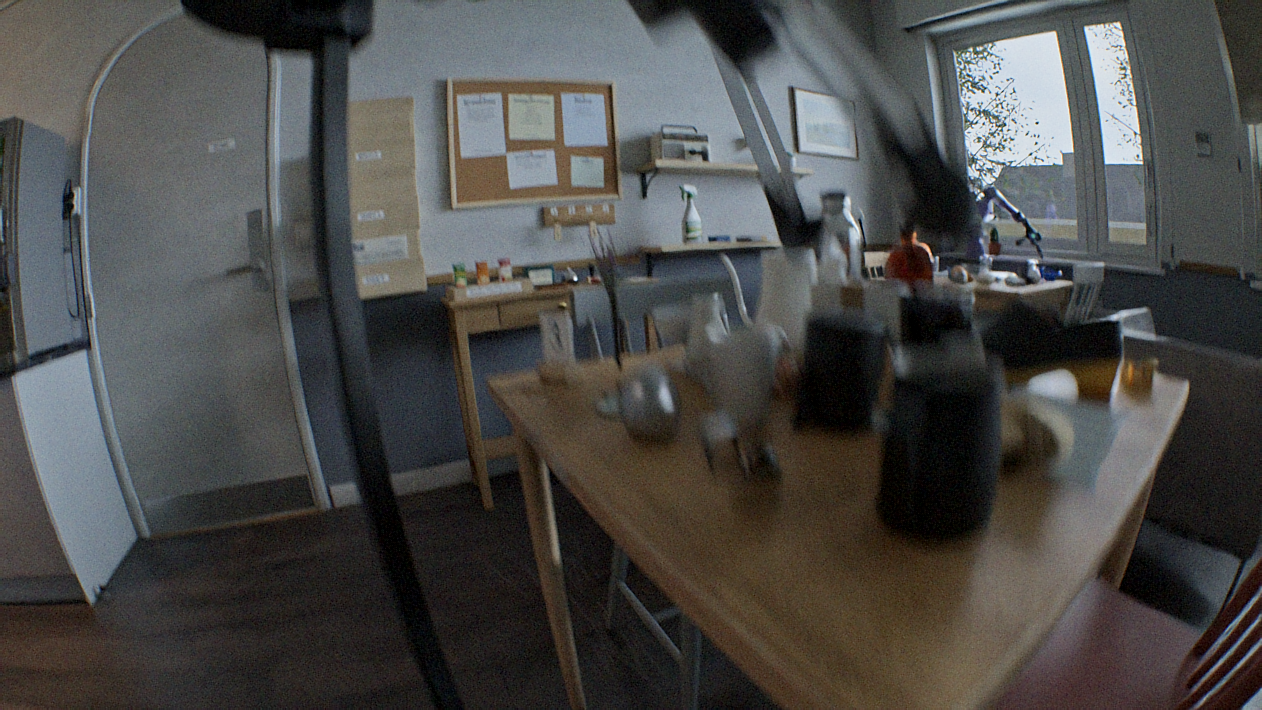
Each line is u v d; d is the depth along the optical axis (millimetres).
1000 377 272
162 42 1201
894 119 192
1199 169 1383
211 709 768
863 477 405
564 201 2187
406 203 1791
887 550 300
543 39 2017
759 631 244
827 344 479
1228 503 635
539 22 1991
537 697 1005
